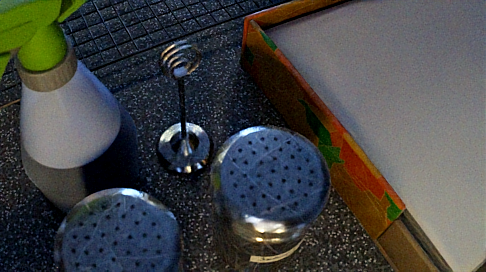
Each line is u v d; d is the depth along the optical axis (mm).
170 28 471
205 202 361
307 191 261
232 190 259
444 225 309
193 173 375
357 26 423
